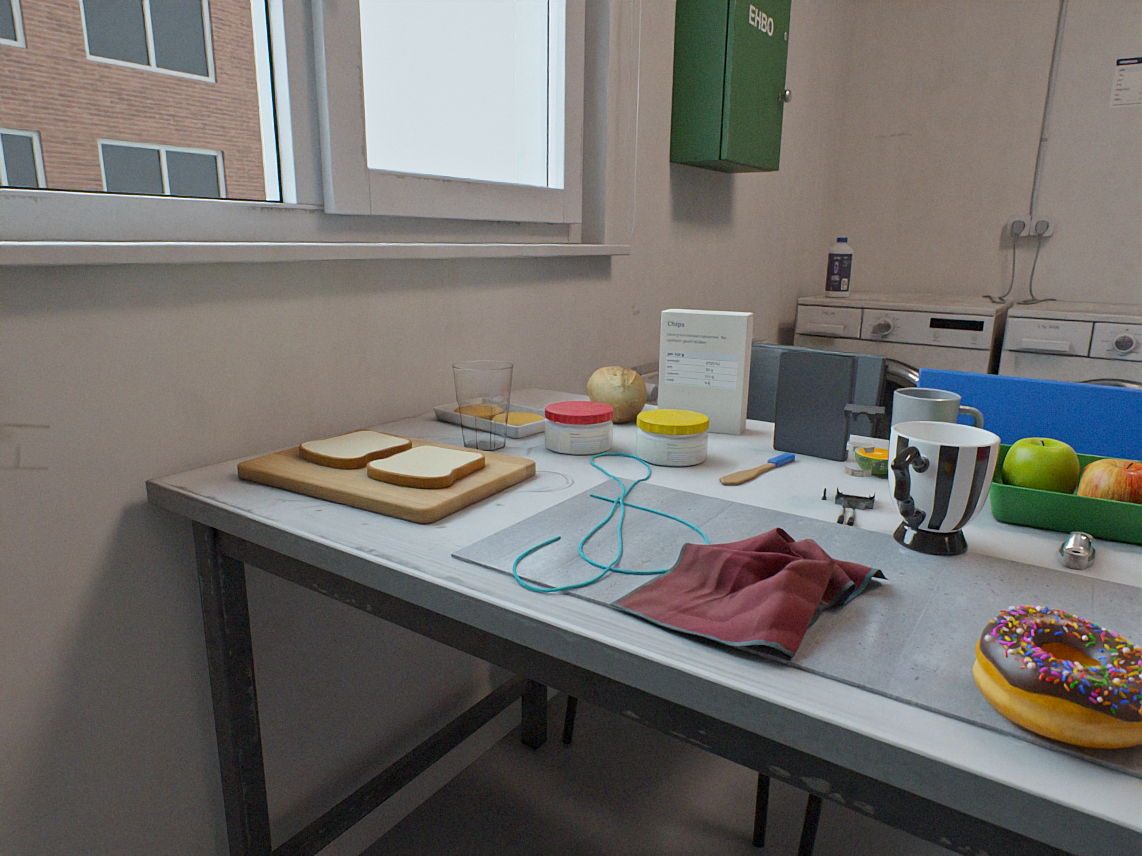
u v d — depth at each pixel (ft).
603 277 5.609
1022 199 8.825
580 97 5.227
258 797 3.335
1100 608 2.009
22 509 2.689
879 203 9.684
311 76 3.601
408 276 4.028
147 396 2.992
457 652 4.834
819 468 3.247
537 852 4.341
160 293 2.976
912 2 9.059
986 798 1.392
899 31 9.193
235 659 3.137
